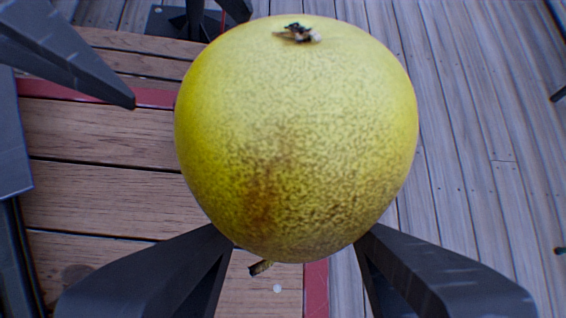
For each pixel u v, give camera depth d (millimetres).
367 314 1070
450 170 1341
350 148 77
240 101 77
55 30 86
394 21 1631
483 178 1355
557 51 1827
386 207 96
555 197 1391
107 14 1358
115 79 96
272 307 332
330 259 1121
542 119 1564
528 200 1357
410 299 86
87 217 334
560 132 1556
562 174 1451
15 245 277
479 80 1579
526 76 1667
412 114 88
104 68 94
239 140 77
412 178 1294
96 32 756
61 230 328
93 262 318
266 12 1503
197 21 1216
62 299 70
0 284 264
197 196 96
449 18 1727
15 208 308
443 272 83
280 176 77
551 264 1257
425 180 1301
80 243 323
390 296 113
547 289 1217
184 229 347
